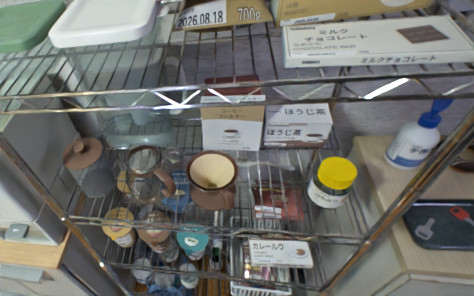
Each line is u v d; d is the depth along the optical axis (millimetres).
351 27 319
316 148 656
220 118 626
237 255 1105
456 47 265
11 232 724
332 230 947
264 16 355
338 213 898
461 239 559
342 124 769
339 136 802
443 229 576
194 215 1292
